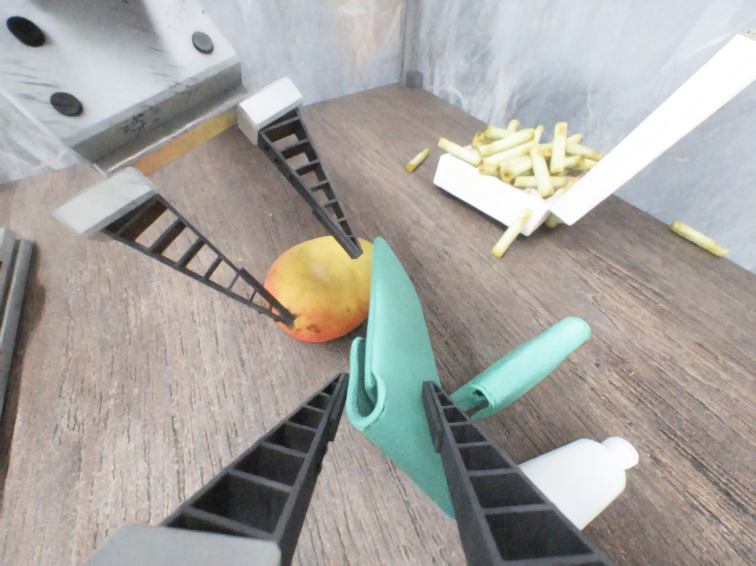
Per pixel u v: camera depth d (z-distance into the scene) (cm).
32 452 25.5
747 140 33.6
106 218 8.4
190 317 34.0
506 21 51.2
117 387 29.0
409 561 21.3
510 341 32.2
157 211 9.7
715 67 20.4
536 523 5.2
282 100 10.8
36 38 6.7
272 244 41.4
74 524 22.5
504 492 6.2
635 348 31.6
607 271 38.3
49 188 49.7
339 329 26.3
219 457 25.3
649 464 25.0
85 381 29.4
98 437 26.3
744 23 30.2
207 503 5.1
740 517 22.7
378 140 59.8
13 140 47.6
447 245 41.3
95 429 26.7
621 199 47.8
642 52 38.0
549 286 36.8
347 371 30.1
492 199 39.5
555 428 26.8
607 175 28.4
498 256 39.1
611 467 22.8
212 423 27.0
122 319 33.8
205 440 26.1
